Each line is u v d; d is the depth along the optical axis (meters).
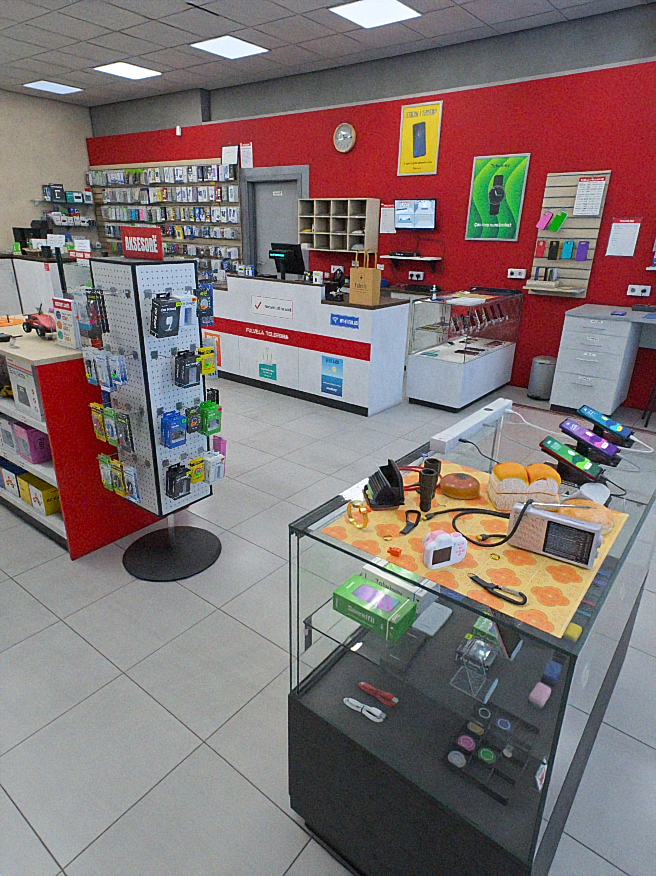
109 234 9.223
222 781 1.637
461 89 5.371
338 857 1.454
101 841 1.484
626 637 1.789
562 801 1.240
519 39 5.102
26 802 1.580
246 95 7.183
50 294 7.857
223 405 4.933
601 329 4.442
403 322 4.790
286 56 5.946
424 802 1.156
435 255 5.848
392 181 5.922
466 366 4.697
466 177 5.428
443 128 5.439
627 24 4.606
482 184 5.345
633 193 4.627
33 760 1.697
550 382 5.190
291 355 5.051
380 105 5.776
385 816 1.253
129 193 8.597
